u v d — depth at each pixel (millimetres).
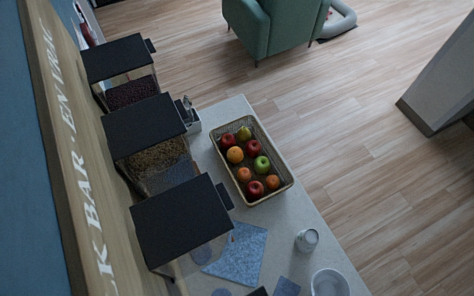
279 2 2219
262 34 2411
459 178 2270
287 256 1114
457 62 1986
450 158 2358
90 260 326
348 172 2288
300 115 2558
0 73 343
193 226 543
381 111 2589
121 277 403
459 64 1979
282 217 1189
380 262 1956
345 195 2192
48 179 351
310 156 2356
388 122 2530
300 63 2873
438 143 2428
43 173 344
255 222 1178
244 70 2818
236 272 1080
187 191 577
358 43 3027
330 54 2941
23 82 401
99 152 592
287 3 2266
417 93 2375
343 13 3126
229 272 1079
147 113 671
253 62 2873
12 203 259
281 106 2605
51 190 346
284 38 2588
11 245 234
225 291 1045
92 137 586
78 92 633
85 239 337
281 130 2478
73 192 362
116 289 364
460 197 2192
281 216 1191
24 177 298
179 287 869
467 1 3410
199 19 3194
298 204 1217
